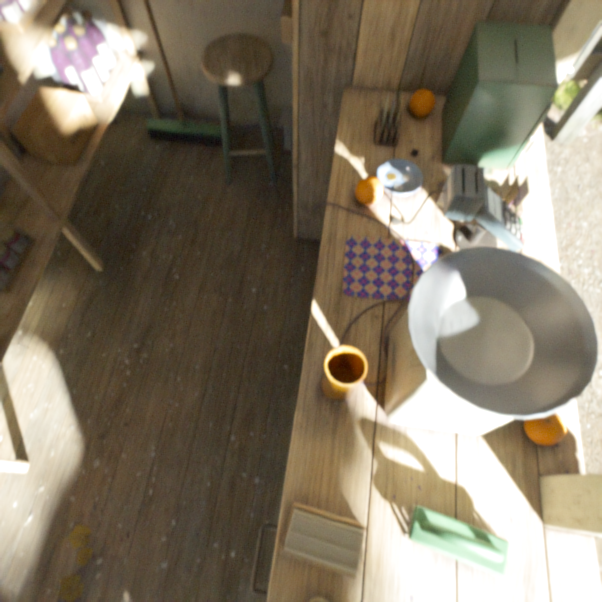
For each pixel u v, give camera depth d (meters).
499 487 0.785
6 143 1.706
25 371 1.812
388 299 0.947
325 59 1.179
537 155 1.123
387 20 1.058
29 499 1.601
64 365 1.822
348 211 1.051
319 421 0.840
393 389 0.781
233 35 1.761
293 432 0.832
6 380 1.796
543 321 0.627
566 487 0.709
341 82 1.237
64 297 1.959
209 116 2.369
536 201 1.060
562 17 0.966
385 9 1.036
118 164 2.294
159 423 1.717
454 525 0.723
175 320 1.906
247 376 1.797
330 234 1.023
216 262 2.030
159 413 1.734
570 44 1.015
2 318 1.462
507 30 0.951
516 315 0.649
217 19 1.857
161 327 1.893
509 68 0.899
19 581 1.492
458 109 1.018
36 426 1.715
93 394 1.768
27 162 1.758
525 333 0.637
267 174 2.253
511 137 1.005
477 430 0.770
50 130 1.628
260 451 1.669
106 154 2.326
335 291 0.959
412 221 1.014
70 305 1.942
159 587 1.480
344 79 1.227
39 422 1.721
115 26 1.961
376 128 1.168
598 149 2.311
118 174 2.264
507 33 0.946
